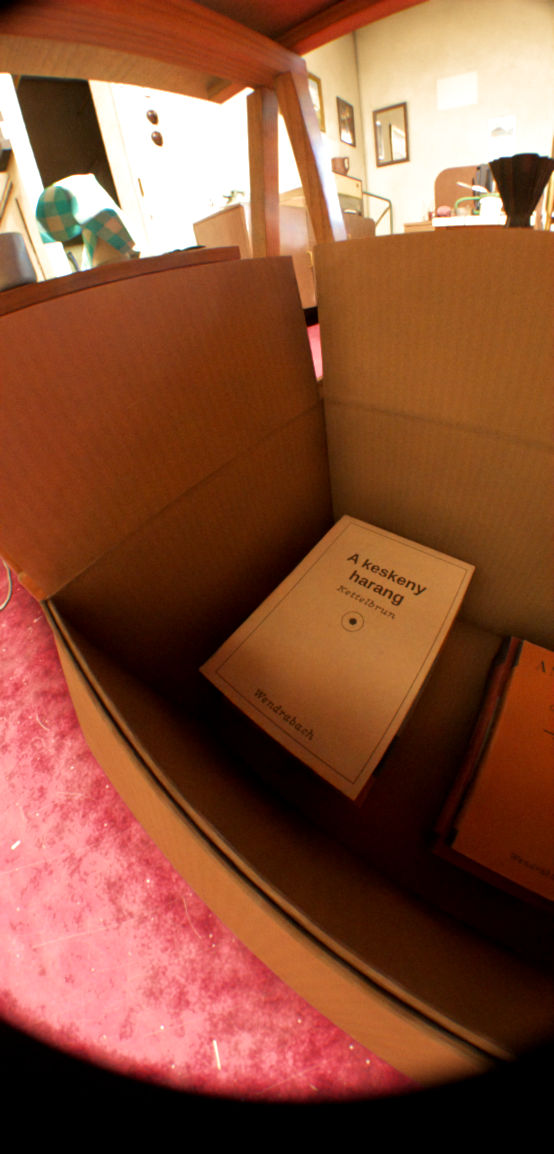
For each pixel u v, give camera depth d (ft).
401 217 8.363
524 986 0.206
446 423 0.749
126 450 0.526
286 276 0.699
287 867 0.289
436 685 0.984
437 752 0.820
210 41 0.581
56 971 0.381
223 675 0.698
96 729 0.422
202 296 0.551
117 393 0.485
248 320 0.655
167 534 0.649
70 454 0.449
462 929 0.399
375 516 1.129
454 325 0.600
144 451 0.555
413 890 0.550
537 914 0.433
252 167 1.203
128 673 0.638
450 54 4.355
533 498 0.713
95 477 0.493
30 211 1.529
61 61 0.583
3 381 0.342
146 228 4.419
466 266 0.512
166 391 0.557
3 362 0.334
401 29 4.332
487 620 1.070
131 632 0.639
